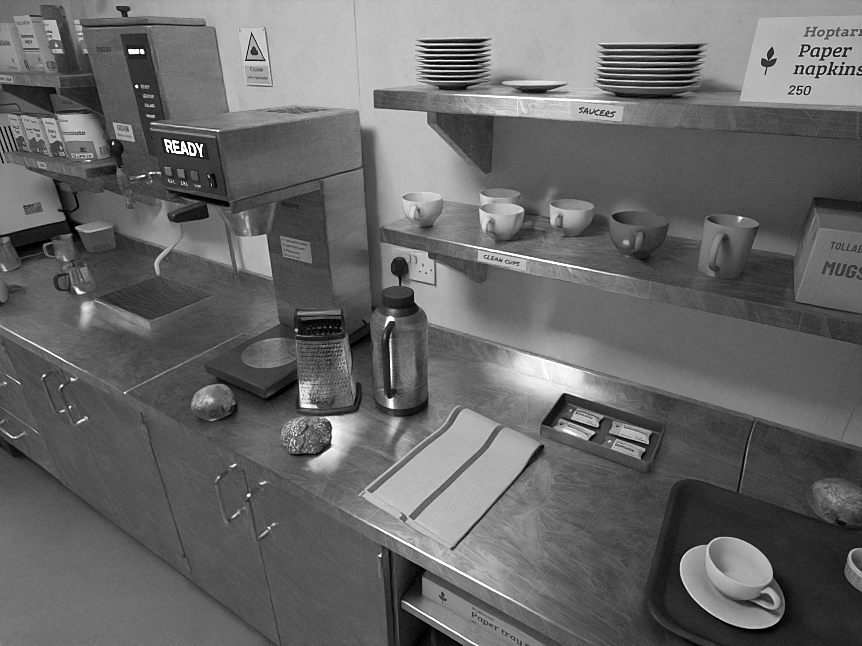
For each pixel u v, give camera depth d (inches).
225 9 60.92
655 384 50.40
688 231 43.70
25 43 71.08
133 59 59.65
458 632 42.75
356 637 49.36
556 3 42.45
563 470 43.94
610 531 38.40
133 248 90.91
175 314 67.91
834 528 37.53
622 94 35.14
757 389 45.58
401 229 46.14
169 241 85.69
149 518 67.62
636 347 50.00
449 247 43.56
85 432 68.28
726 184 40.96
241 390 54.31
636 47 32.55
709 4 37.31
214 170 42.64
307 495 42.21
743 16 36.57
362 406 51.84
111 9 71.51
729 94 36.55
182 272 82.86
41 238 94.66
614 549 37.02
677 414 49.45
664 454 45.62
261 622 60.72
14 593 73.34
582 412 49.65
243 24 60.36
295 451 45.35
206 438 47.93
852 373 41.23
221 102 65.79
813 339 41.85
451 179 53.68
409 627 48.57
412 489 41.68
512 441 45.73
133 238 90.23
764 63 30.54
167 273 82.51
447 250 43.78
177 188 46.43
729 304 33.75
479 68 41.04
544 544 37.41
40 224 94.01
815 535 37.76
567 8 42.16
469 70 39.66
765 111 28.99
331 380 49.64
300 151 48.18
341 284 57.54
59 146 76.04
